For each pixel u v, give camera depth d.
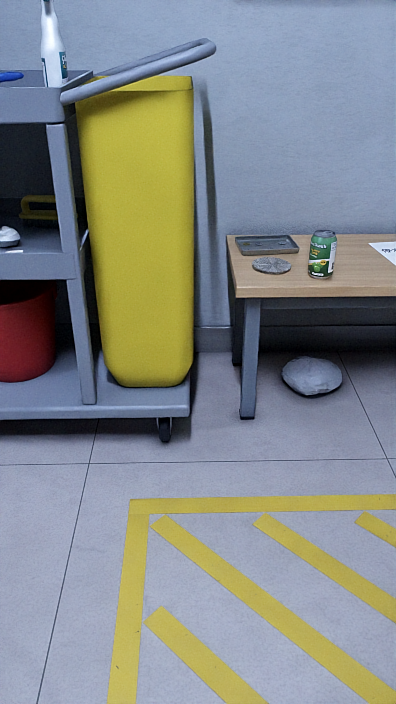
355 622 1.085
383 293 1.408
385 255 1.580
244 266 1.509
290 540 1.256
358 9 1.461
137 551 1.229
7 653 1.031
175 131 1.138
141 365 1.428
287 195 1.706
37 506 1.344
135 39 1.484
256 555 1.221
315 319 1.928
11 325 1.410
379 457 1.498
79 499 1.364
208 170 1.662
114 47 1.492
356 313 1.920
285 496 1.373
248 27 1.476
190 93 1.119
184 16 1.460
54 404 1.432
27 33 1.470
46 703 0.955
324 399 1.728
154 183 1.190
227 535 1.269
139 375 1.455
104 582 1.162
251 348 1.516
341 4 1.455
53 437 1.568
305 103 1.575
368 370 1.873
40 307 1.439
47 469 1.456
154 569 1.190
